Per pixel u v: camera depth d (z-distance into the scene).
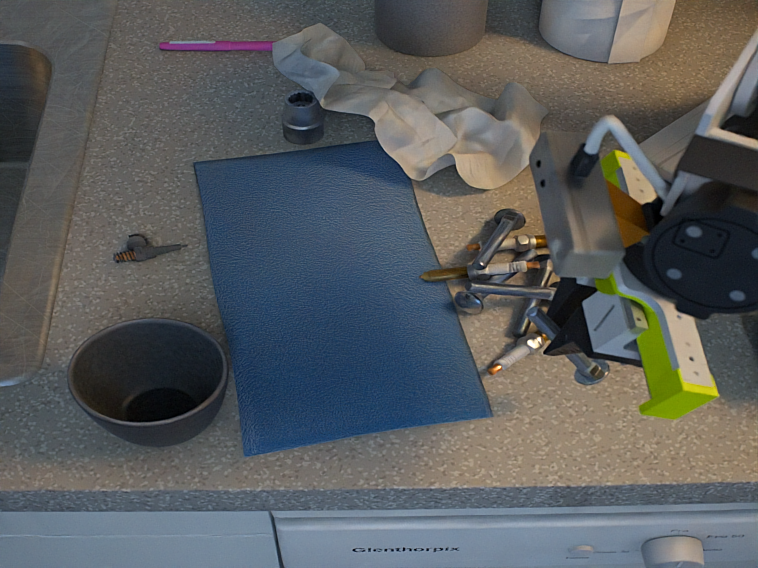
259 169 0.915
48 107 0.964
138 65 1.003
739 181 0.506
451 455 0.752
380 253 0.860
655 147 0.918
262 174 0.912
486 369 0.796
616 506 0.786
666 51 1.019
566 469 0.746
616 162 0.678
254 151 0.933
